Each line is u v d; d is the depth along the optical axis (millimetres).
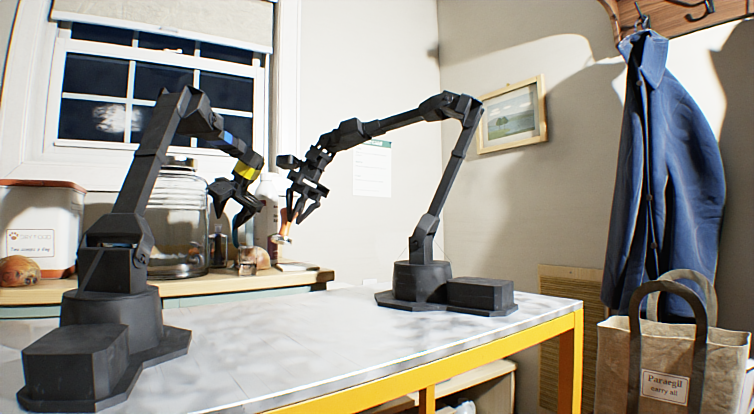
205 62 1365
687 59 957
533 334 637
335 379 404
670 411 682
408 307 706
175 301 803
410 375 469
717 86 892
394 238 1686
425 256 774
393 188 1698
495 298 660
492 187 1587
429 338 541
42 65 1072
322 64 1543
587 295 1200
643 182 951
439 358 499
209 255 1017
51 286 691
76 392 303
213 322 631
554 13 1332
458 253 1751
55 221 785
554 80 1340
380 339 539
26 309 649
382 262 1645
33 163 1002
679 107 917
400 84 1753
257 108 1462
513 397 1423
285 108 1436
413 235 767
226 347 503
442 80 1869
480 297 677
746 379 704
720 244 889
